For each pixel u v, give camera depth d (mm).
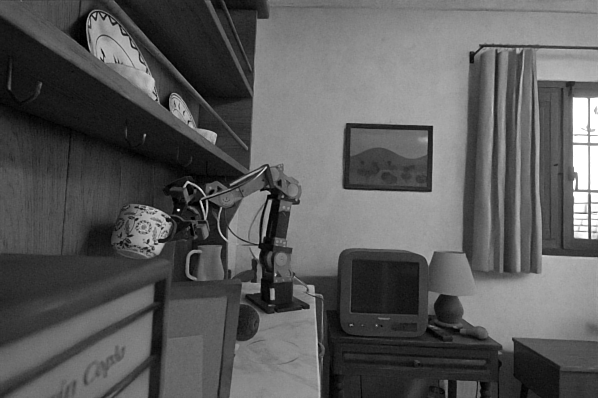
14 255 170
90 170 584
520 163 1702
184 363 347
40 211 480
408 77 1852
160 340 169
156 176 833
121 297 140
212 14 665
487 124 1699
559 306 1766
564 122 1802
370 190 1824
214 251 993
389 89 1852
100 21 580
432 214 1809
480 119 1733
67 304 101
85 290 110
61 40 274
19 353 91
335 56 1867
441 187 1815
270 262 861
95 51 551
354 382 1772
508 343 1763
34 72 313
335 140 1843
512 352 1760
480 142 1720
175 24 701
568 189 1783
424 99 1844
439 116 1837
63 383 108
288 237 1822
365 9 1877
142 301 158
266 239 908
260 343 610
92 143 587
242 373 493
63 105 411
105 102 393
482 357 1338
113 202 656
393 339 1348
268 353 568
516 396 1748
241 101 1124
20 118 441
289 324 723
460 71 1846
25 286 106
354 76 1859
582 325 1758
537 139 1685
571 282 1771
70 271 134
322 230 1819
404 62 1857
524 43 1845
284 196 888
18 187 442
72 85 342
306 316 786
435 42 1858
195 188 827
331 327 1466
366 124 1826
